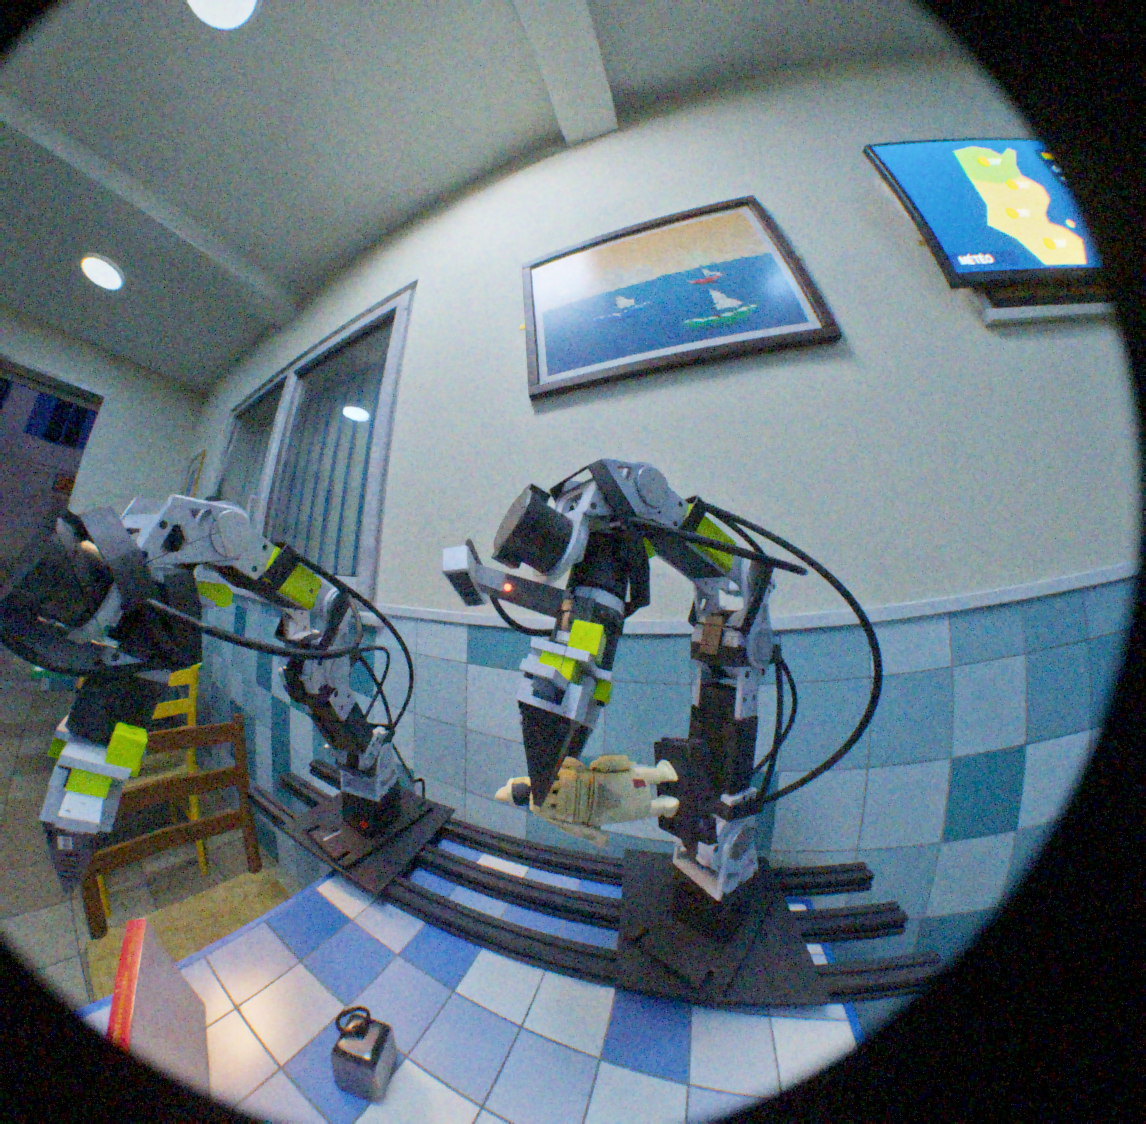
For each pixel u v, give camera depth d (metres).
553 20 0.527
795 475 0.436
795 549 0.223
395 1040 0.115
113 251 1.157
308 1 0.461
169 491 2.446
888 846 0.206
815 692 0.346
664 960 0.169
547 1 0.475
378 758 0.424
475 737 0.596
